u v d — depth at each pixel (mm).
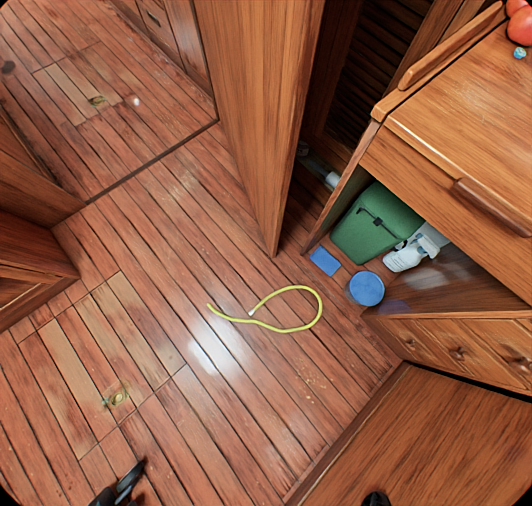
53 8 1531
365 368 897
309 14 207
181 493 775
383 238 748
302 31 219
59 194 971
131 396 857
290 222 1085
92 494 771
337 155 820
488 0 368
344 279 1005
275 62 299
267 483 785
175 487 779
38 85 1322
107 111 1275
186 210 1096
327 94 685
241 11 364
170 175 1155
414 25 448
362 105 628
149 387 867
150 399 855
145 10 1254
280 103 328
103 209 1091
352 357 909
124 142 1213
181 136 1231
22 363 887
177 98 1313
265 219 820
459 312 470
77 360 892
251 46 370
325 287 993
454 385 651
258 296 977
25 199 900
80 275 990
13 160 788
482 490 426
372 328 927
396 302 766
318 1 201
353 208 776
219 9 492
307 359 904
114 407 846
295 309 962
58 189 953
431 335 611
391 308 757
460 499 441
